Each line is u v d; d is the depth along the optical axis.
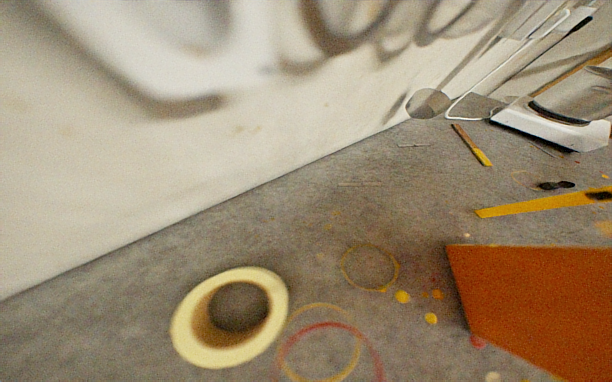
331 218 0.266
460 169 0.378
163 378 0.150
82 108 0.085
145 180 0.145
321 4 0.081
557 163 0.439
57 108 0.080
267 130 0.180
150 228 0.212
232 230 0.237
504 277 0.174
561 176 0.406
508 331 0.161
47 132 0.085
